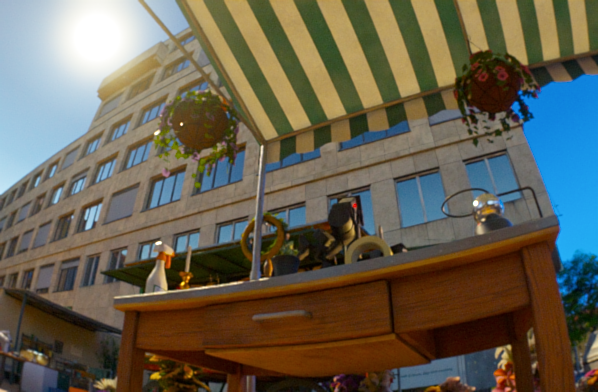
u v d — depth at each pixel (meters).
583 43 1.701
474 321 1.120
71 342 9.968
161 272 1.143
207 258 3.841
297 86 2.219
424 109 2.104
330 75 2.143
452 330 1.139
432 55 1.976
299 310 0.745
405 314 0.700
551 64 1.851
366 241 0.906
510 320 1.044
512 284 0.630
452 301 0.671
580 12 1.576
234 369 1.373
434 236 9.249
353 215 1.104
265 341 0.779
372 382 1.332
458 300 0.666
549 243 0.642
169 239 13.563
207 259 3.870
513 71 1.490
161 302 0.936
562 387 0.473
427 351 0.943
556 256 0.711
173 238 13.593
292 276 0.806
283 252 0.944
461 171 9.810
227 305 0.871
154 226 14.377
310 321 0.760
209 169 1.919
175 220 13.958
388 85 2.142
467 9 1.761
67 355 9.626
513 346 0.996
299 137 2.427
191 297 0.899
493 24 1.780
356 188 11.156
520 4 1.657
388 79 2.115
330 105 2.282
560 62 1.826
